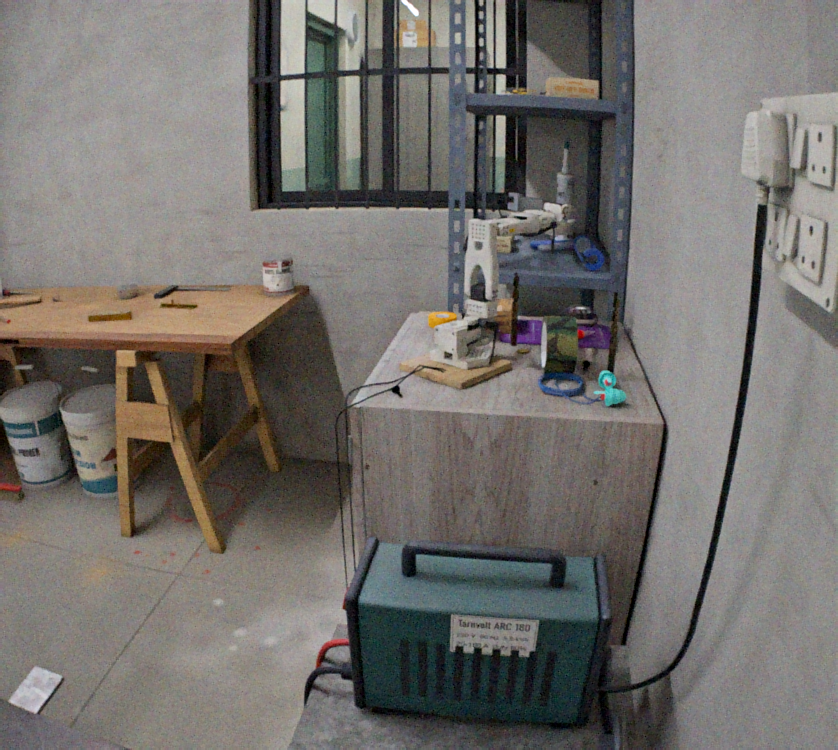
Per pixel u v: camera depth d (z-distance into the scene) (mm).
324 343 2536
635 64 1327
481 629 742
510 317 1409
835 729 339
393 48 2188
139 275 2551
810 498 459
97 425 2246
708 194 799
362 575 795
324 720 814
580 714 776
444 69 2114
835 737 335
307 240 2399
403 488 1118
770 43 516
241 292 2324
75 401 2337
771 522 540
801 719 397
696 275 873
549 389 1112
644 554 1118
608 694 850
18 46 2236
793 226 419
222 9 2108
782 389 541
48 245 2565
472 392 1125
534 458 1061
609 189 1878
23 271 2632
